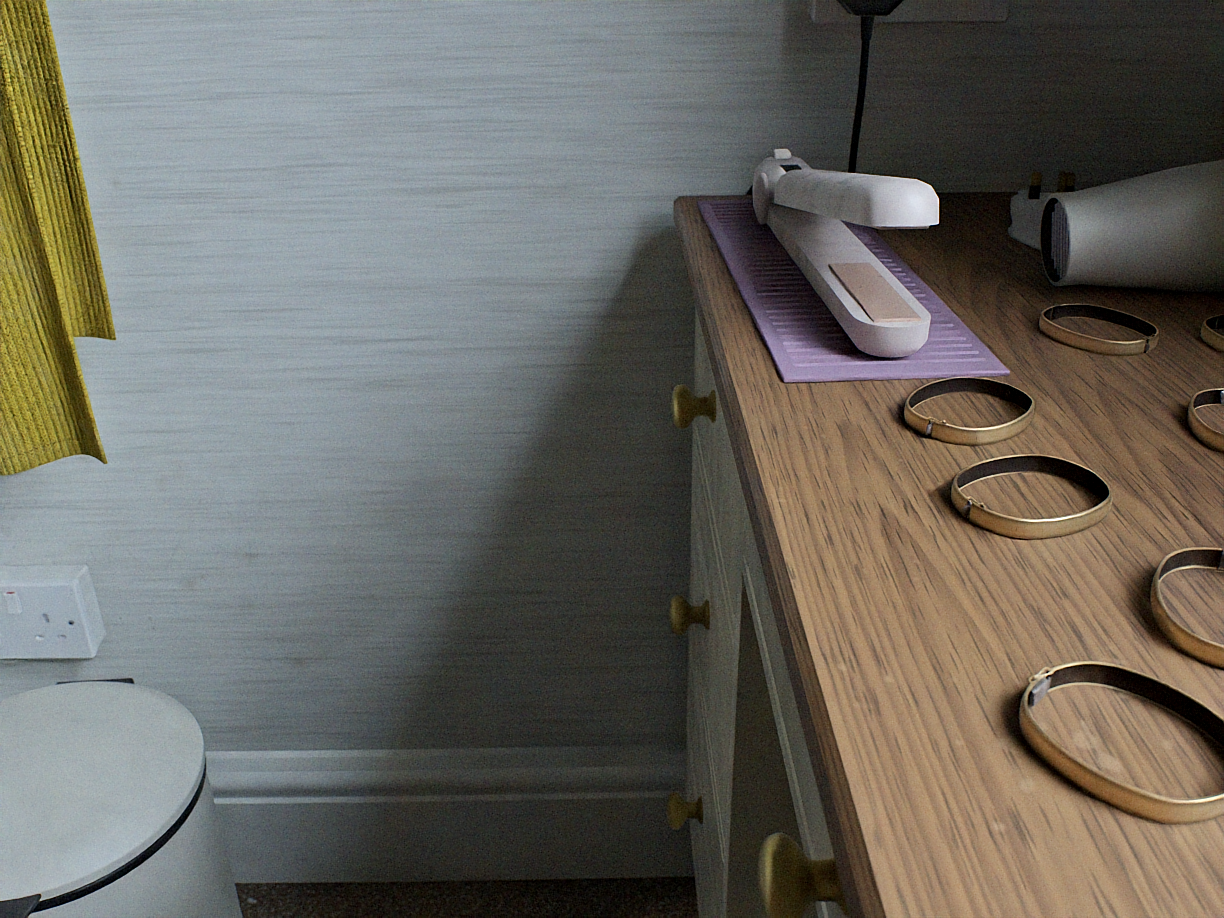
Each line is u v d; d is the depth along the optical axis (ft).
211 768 3.830
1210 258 2.040
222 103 2.883
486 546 3.489
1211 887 0.871
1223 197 2.017
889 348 1.801
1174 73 2.873
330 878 4.024
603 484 3.396
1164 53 2.851
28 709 3.036
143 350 3.185
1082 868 0.894
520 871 4.016
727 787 2.447
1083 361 1.855
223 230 3.033
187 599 3.565
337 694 3.740
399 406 3.273
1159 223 2.035
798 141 2.946
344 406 3.271
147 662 3.674
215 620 3.602
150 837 2.717
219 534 3.459
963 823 0.942
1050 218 2.210
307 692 3.735
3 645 3.498
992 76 2.875
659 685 3.737
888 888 0.881
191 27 2.797
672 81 2.874
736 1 2.789
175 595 3.558
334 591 3.557
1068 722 1.053
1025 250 2.426
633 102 2.897
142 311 3.133
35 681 3.706
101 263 2.857
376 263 3.081
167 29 2.798
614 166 2.970
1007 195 2.864
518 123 2.917
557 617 3.610
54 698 3.090
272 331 3.165
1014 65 2.863
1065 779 0.985
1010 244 2.468
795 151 2.958
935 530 1.374
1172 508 1.412
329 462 3.352
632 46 2.835
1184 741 1.025
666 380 3.247
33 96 2.680
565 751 3.835
